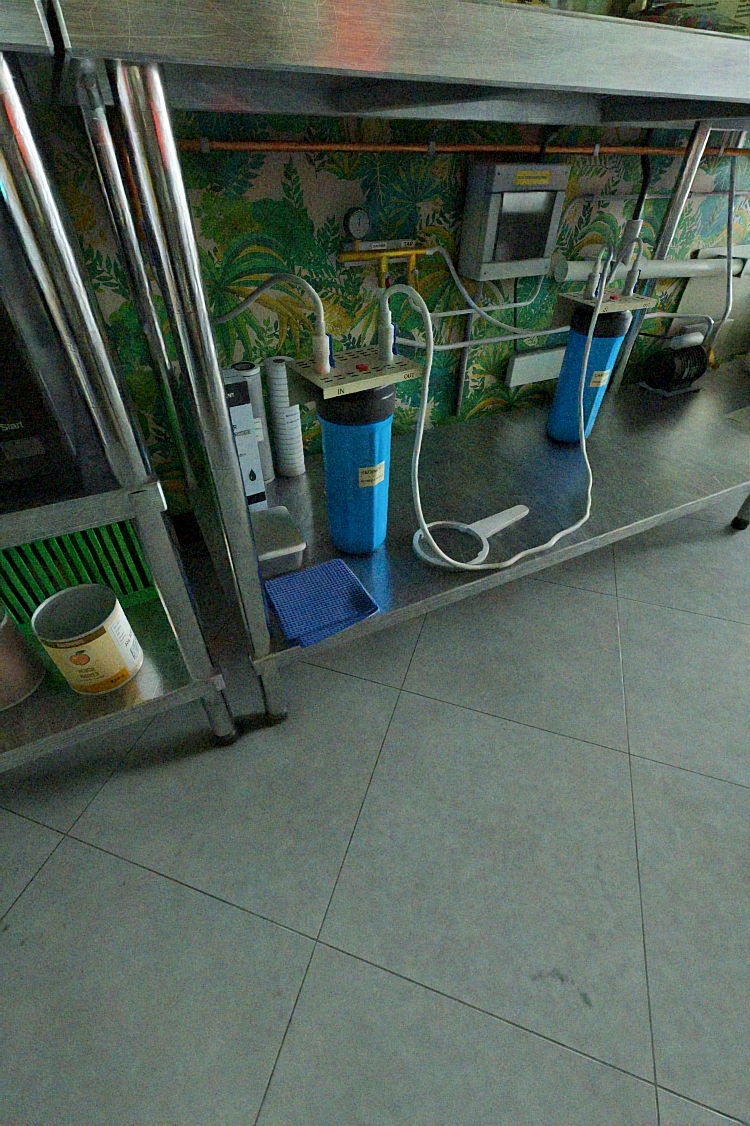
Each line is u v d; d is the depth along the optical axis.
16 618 0.762
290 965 0.597
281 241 0.928
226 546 0.585
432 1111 0.508
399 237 1.022
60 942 0.612
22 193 0.327
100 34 0.288
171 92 0.721
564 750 0.815
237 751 0.807
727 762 0.802
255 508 0.994
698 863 0.688
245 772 0.780
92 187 0.767
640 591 1.111
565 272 1.154
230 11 0.306
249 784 0.766
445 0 0.350
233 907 0.642
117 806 0.738
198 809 0.736
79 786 0.761
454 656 0.963
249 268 0.931
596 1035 0.553
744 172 1.330
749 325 1.736
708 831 0.720
